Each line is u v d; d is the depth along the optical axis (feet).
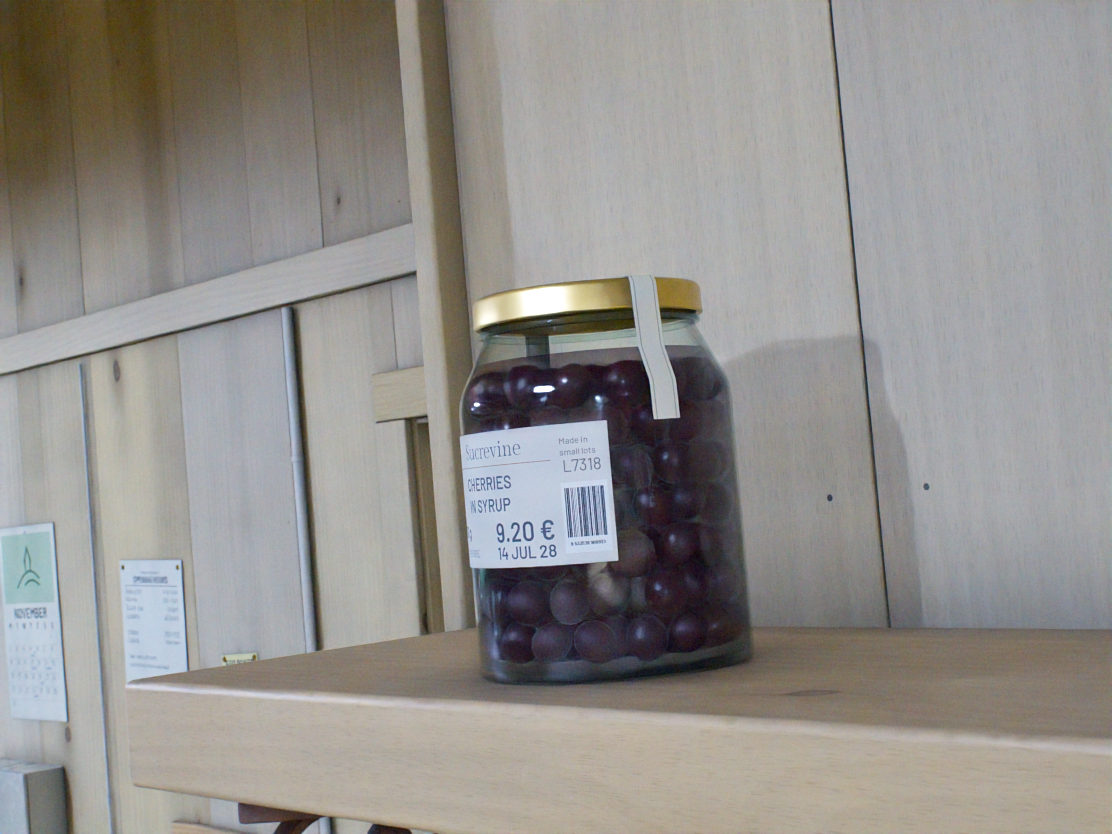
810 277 2.446
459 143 3.036
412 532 7.418
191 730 2.357
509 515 2.018
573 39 2.807
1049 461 2.165
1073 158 2.131
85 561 9.833
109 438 9.581
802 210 2.454
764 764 1.577
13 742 10.613
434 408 3.004
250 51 8.398
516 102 2.918
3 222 10.551
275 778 2.200
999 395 2.218
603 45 2.754
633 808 1.707
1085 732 1.360
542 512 1.991
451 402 2.988
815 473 2.447
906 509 2.331
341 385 7.882
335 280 7.793
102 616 9.692
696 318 2.615
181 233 8.940
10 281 10.495
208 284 8.628
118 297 9.471
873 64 2.356
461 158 3.032
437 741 1.944
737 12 2.539
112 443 9.556
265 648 8.415
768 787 1.574
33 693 10.355
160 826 9.245
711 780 1.627
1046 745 1.357
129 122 9.333
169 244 9.037
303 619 8.159
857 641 2.190
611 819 1.732
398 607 7.500
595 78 2.770
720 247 2.574
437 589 7.442
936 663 1.890
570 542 1.978
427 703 1.961
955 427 2.269
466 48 3.015
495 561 2.038
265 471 8.379
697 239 2.609
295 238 8.137
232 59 8.527
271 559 8.357
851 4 2.382
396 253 7.443
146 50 9.175
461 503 2.980
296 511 8.090
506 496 2.021
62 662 10.054
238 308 8.420
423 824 1.967
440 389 2.990
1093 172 2.111
